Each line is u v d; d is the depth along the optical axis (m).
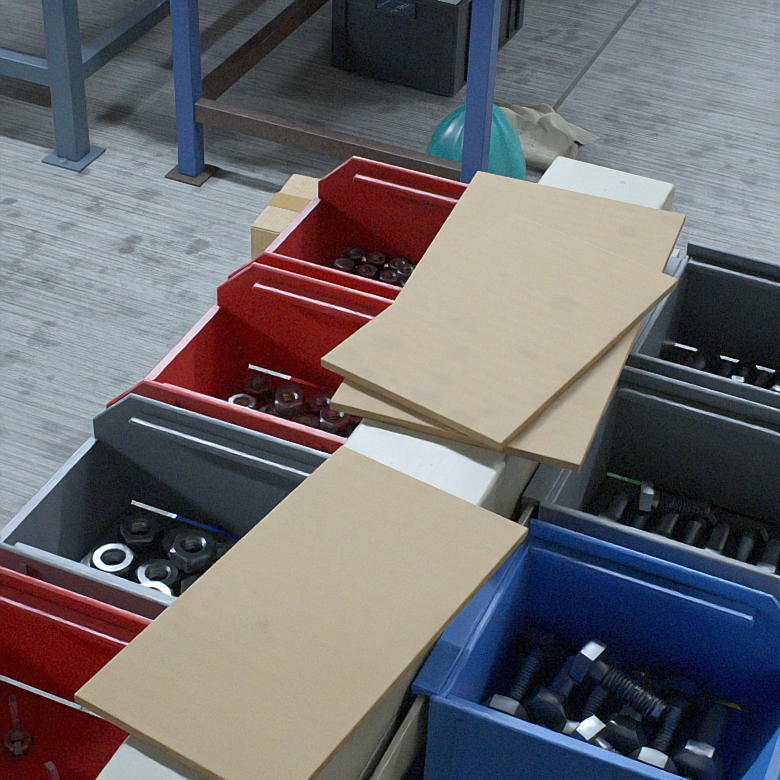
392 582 0.569
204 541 0.689
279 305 0.781
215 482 0.701
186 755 0.507
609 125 3.584
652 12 4.034
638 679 0.658
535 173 3.414
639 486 0.714
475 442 0.633
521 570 0.637
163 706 0.522
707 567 0.631
